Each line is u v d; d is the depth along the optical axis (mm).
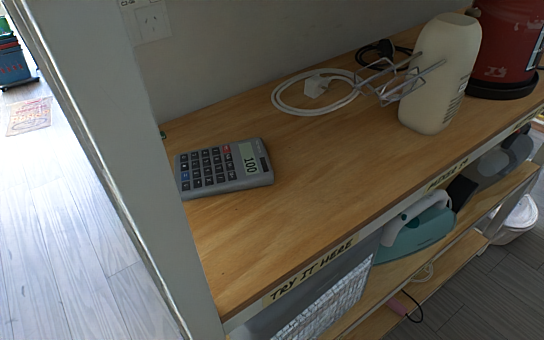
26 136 2215
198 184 494
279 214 470
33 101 2529
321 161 545
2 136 2226
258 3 647
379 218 487
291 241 437
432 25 489
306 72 750
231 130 615
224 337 399
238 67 701
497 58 615
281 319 519
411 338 1221
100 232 1620
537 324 1240
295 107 661
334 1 753
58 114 2393
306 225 454
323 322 666
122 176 196
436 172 522
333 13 771
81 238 1598
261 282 397
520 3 560
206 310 338
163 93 635
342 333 754
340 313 729
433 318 1269
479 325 1244
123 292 1391
